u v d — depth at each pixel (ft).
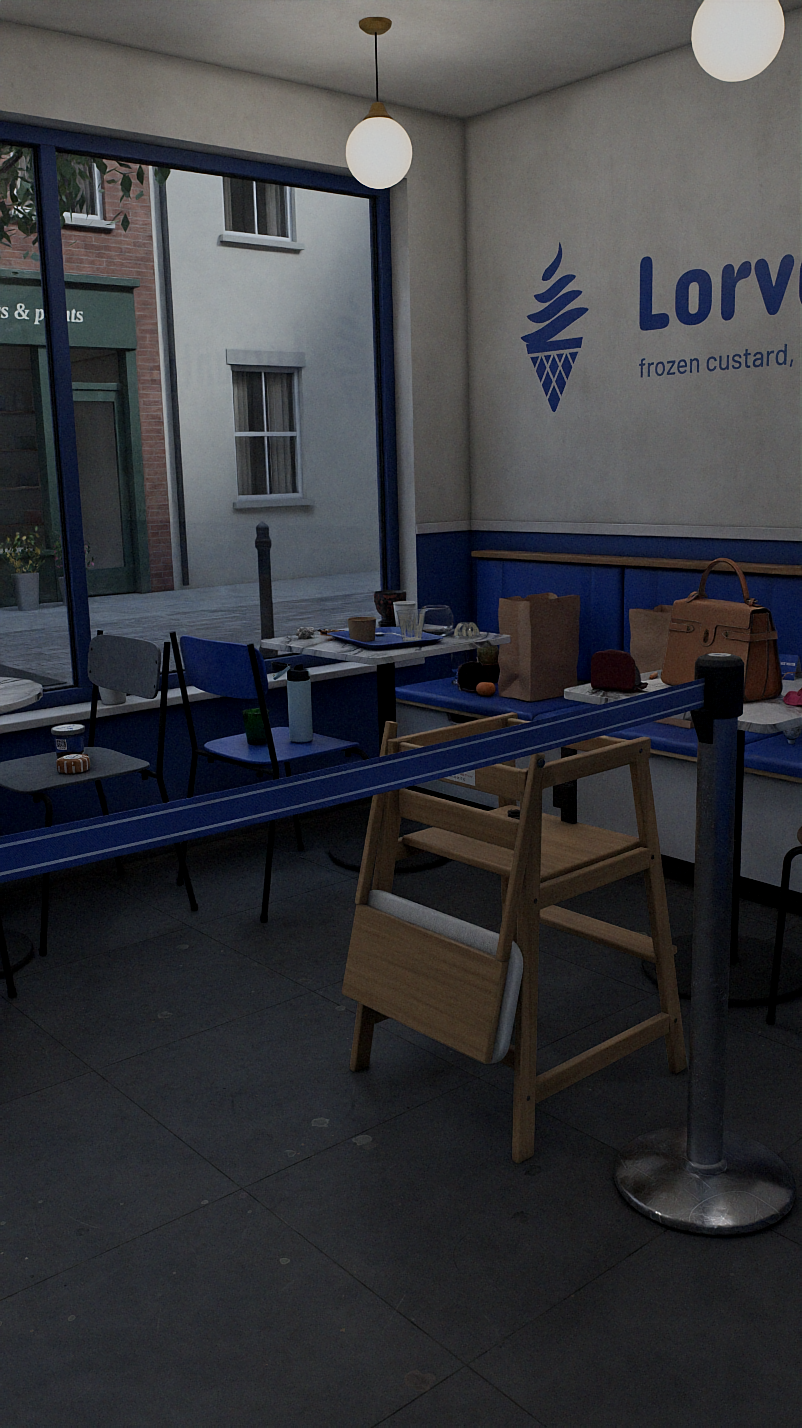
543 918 8.950
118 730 13.024
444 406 15.403
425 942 7.681
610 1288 6.194
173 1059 8.784
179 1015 9.501
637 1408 5.384
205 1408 5.454
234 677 11.361
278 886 12.407
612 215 13.469
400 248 14.792
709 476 13.022
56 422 12.510
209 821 4.474
